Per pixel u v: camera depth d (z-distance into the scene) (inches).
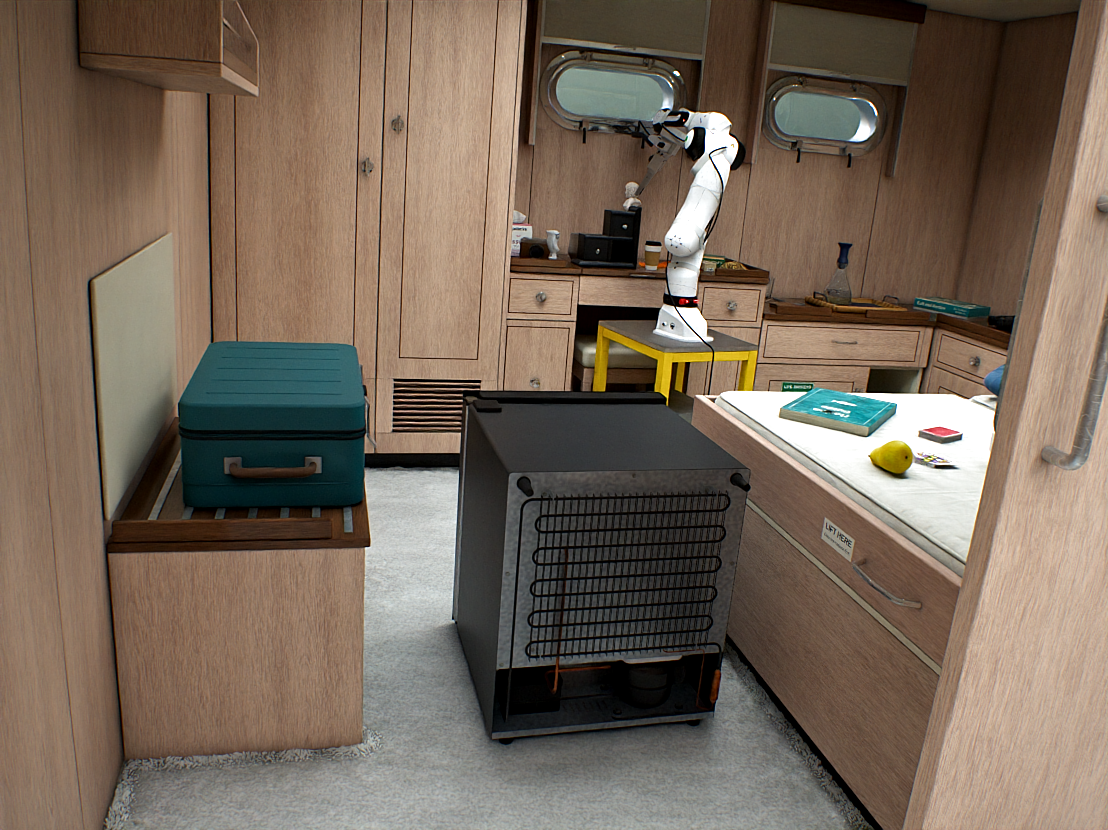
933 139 159.34
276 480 68.87
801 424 82.43
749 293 140.04
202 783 65.00
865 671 63.89
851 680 65.60
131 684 64.78
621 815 65.57
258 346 84.89
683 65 145.19
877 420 82.39
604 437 75.05
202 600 64.25
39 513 47.10
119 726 65.26
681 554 70.99
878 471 70.91
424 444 129.23
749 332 141.94
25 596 44.76
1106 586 33.81
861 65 149.22
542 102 141.41
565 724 73.98
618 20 137.98
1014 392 30.84
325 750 69.93
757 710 79.85
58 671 50.29
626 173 148.09
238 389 70.40
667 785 69.19
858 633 64.84
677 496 68.02
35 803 45.68
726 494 69.15
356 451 70.06
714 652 74.59
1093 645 34.56
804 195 156.58
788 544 75.03
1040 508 31.86
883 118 155.65
